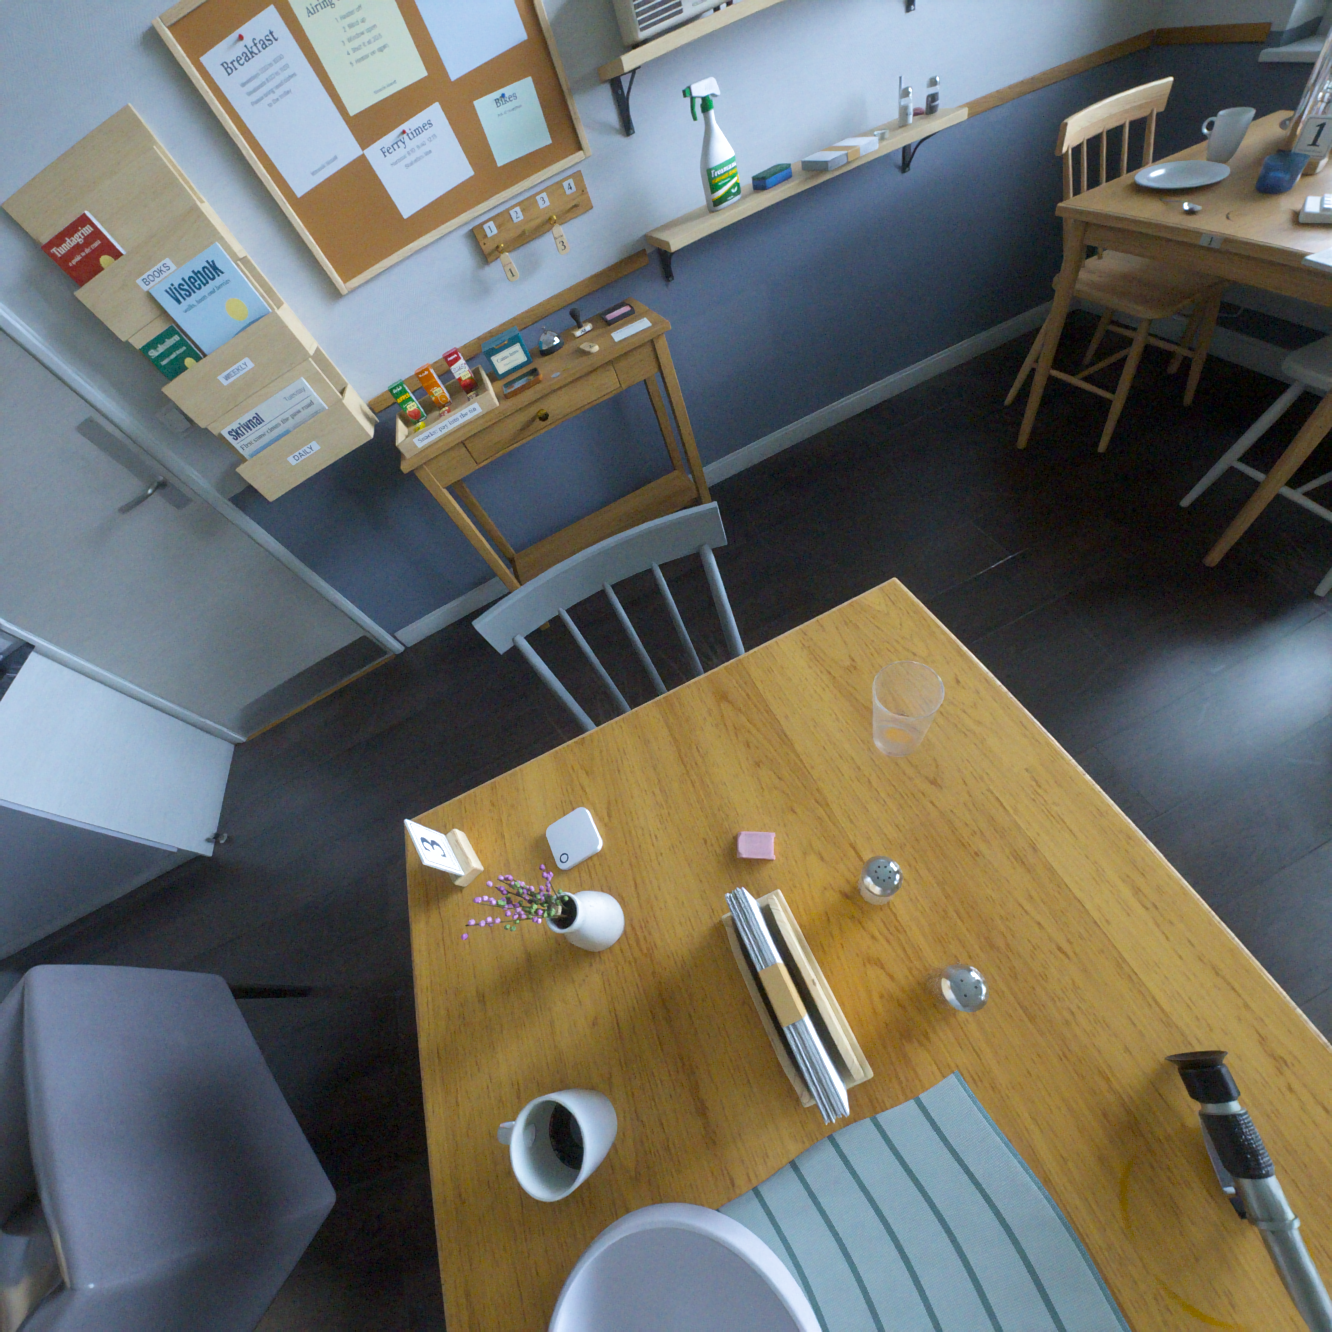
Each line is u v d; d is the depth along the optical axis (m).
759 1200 0.368
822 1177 0.364
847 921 0.463
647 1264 0.349
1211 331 1.291
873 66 1.161
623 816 0.601
